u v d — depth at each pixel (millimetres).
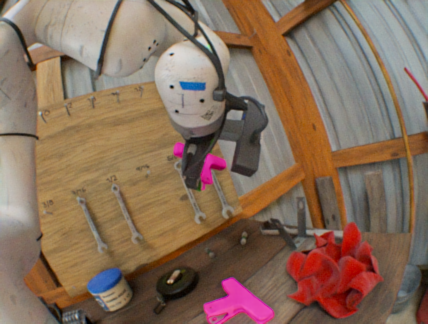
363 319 129
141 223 496
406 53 380
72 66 478
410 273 485
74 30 111
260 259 384
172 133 582
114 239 451
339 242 315
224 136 259
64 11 96
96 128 466
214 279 368
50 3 83
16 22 66
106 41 121
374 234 273
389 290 141
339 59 672
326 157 893
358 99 678
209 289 338
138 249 479
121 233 463
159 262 516
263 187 768
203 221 594
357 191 819
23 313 55
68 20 103
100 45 125
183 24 177
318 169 958
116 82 557
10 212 130
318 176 971
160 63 159
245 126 248
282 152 922
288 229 439
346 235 257
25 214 149
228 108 227
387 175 655
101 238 433
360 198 811
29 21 82
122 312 310
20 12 64
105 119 481
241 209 676
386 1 312
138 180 510
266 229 485
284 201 882
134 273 472
